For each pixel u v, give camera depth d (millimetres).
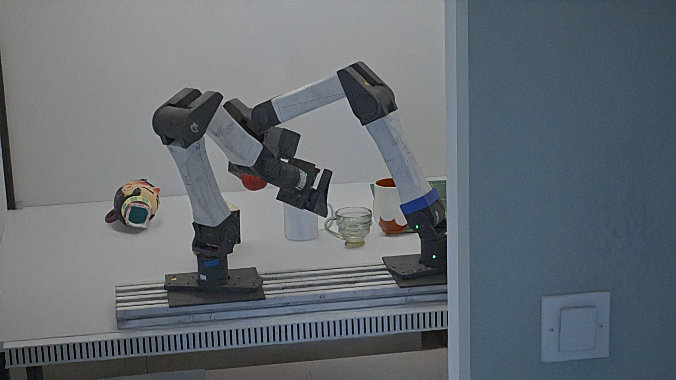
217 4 3698
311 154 3847
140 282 3029
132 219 3588
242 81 3763
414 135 3880
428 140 3890
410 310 2939
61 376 4059
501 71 1634
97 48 3679
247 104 3782
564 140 1668
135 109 3738
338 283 3000
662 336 1756
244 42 3736
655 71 1662
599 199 1695
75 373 4063
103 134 3742
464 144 1673
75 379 4068
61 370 4054
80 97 3706
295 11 3736
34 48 3654
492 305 1711
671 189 1705
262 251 3335
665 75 1665
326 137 3841
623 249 1717
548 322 1718
